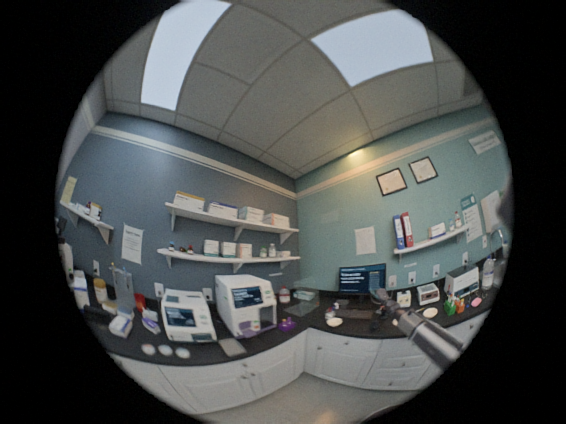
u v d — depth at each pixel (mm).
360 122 973
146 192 602
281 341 461
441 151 458
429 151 599
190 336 264
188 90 523
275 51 383
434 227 476
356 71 454
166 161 775
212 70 435
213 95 675
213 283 852
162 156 741
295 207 1948
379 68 330
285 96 799
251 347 374
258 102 842
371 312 577
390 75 338
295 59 454
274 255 1195
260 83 660
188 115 780
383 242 952
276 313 875
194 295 562
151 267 500
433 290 286
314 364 434
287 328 594
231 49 298
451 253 307
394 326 295
